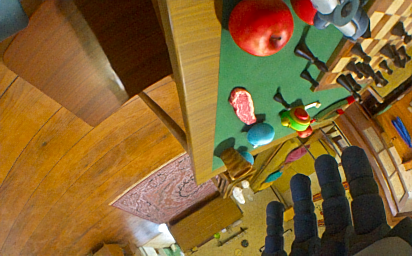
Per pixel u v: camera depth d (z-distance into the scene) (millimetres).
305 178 73
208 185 2827
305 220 75
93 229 1769
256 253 4086
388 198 1109
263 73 139
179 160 1522
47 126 418
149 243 4692
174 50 80
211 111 208
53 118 406
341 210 54
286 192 3580
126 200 1671
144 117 774
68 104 207
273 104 236
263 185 2972
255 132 294
